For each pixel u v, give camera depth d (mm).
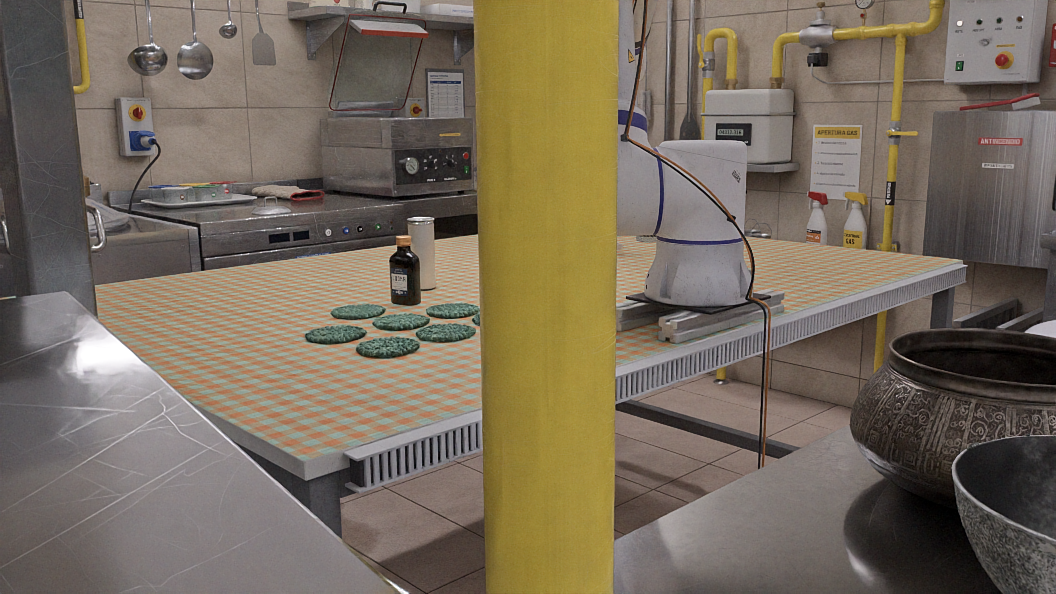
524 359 448
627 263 2319
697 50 4049
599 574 481
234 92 3599
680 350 1496
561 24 414
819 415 3674
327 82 3876
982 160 3047
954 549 688
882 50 3445
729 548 693
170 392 239
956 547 691
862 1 3392
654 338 1564
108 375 244
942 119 3122
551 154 425
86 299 445
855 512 753
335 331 1592
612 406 474
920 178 3411
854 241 3515
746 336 1593
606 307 456
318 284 2079
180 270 2631
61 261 435
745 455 3261
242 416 1184
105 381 241
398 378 1345
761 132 3643
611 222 451
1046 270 3142
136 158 3374
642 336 1578
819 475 829
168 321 1726
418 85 4202
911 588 633
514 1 415
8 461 200
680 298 1599
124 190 3360
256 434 1118
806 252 2465
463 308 1765
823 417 3650
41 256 429
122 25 3276
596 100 429
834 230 3695
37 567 168
